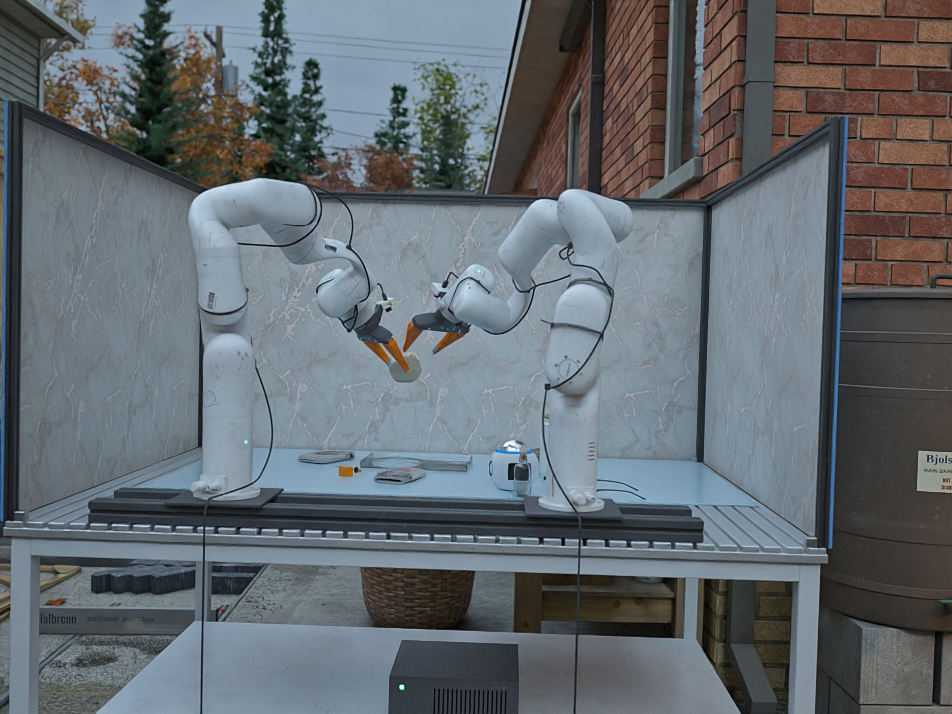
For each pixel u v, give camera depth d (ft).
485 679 6.784
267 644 8.488
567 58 24.037
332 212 9.097
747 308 7.490
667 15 13.335
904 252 9.377
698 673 8.049
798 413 6.108
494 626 11.524
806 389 5.958
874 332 7.749
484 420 9.110
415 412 9.129
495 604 12.443
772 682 9.475
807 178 6.054
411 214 9.074
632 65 14.892
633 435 9.069
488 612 12.084
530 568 5.568
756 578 5.528
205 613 9.094
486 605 12.387
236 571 14.071
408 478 7.304
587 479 5.668
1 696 9.639
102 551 5.646
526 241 6.098
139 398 7.663
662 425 9.058
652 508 5.907
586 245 5.606
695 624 8.949
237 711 7.013
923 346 7.542
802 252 6.116
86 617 11.602
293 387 9.159
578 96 22.317
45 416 6.108
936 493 7.485
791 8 9.273
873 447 7.692
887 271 9.380
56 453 6.272
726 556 5.497
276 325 9.146
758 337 7.136
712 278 8.816
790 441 6.263
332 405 9.152
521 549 5.533
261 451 8.881
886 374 7.654
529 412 9.094
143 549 5.637
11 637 5.679
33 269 5.903
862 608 7.835
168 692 7.336
